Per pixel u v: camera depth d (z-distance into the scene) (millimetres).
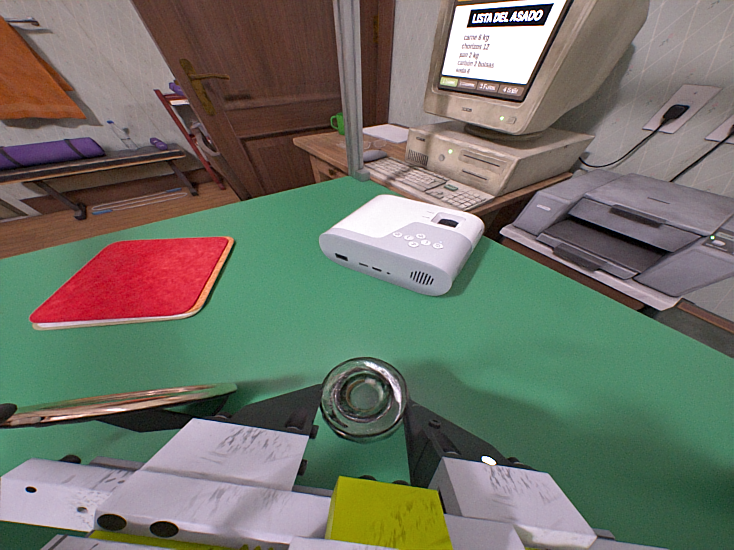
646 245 596
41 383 246
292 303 322
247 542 57
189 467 68
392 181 729
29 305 317
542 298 332
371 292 337
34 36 1295
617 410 232
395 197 380
